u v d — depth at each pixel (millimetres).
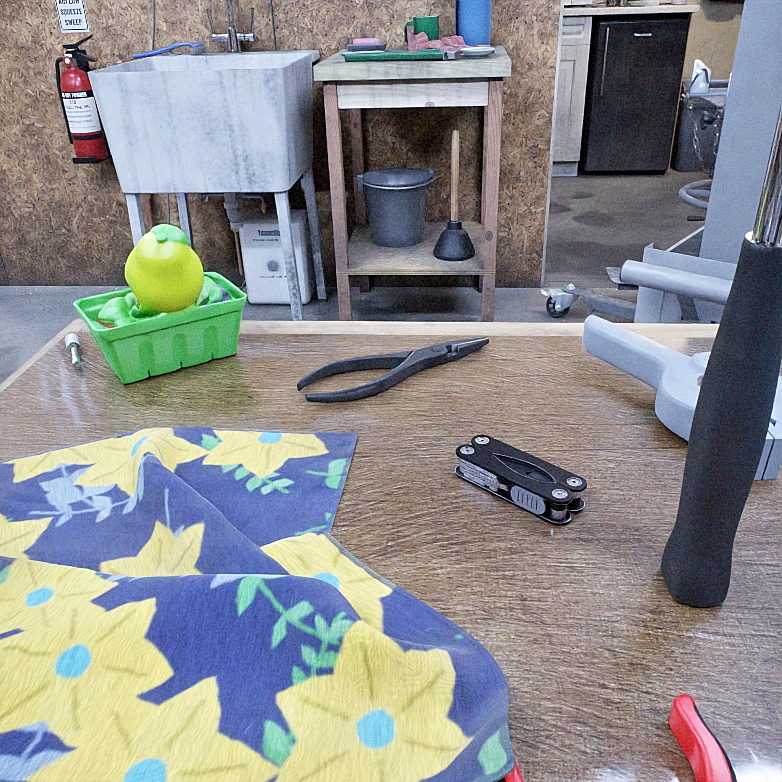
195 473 440
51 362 581
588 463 439
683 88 4261
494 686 299
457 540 383
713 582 329
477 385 528
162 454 437
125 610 332
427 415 493
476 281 2872
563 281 2918
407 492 420
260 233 2638
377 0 2428
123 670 311
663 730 283
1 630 328
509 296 2795
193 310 535
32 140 2752
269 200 2786
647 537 380
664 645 319
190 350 556
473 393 518
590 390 517
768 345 275
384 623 333
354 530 392
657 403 465
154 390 536
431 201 2735
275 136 2095
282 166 2146
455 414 493
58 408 517
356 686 293
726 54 4487
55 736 287
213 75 2019
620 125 4226
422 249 2470
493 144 2101
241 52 2482
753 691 297
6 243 2963
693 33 4448
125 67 2282
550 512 392
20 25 2560
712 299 834
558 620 333
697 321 929
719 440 295
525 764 273
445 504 409
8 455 466
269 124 2077
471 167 2663
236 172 2159
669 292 868
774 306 268
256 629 319
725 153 837
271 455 455
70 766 276
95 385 545
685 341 581
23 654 315
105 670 311
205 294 552
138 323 517
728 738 279
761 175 822
